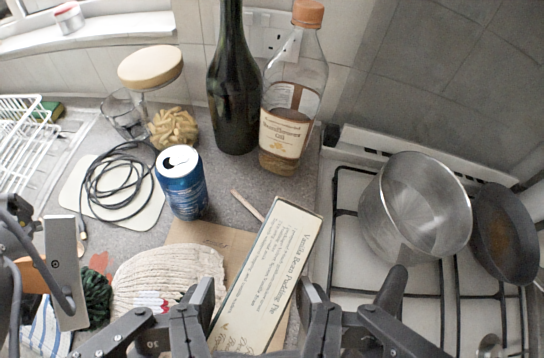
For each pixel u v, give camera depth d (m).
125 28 0.333
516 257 0.351
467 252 0.401
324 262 0.378
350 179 0.464
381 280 0.368
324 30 0.306
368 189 0.352
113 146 0.417
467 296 0.340
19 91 0.487
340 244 0.396
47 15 0.353
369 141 0.440
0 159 0.379
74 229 0.135
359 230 0.411
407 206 0.390
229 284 0.313
